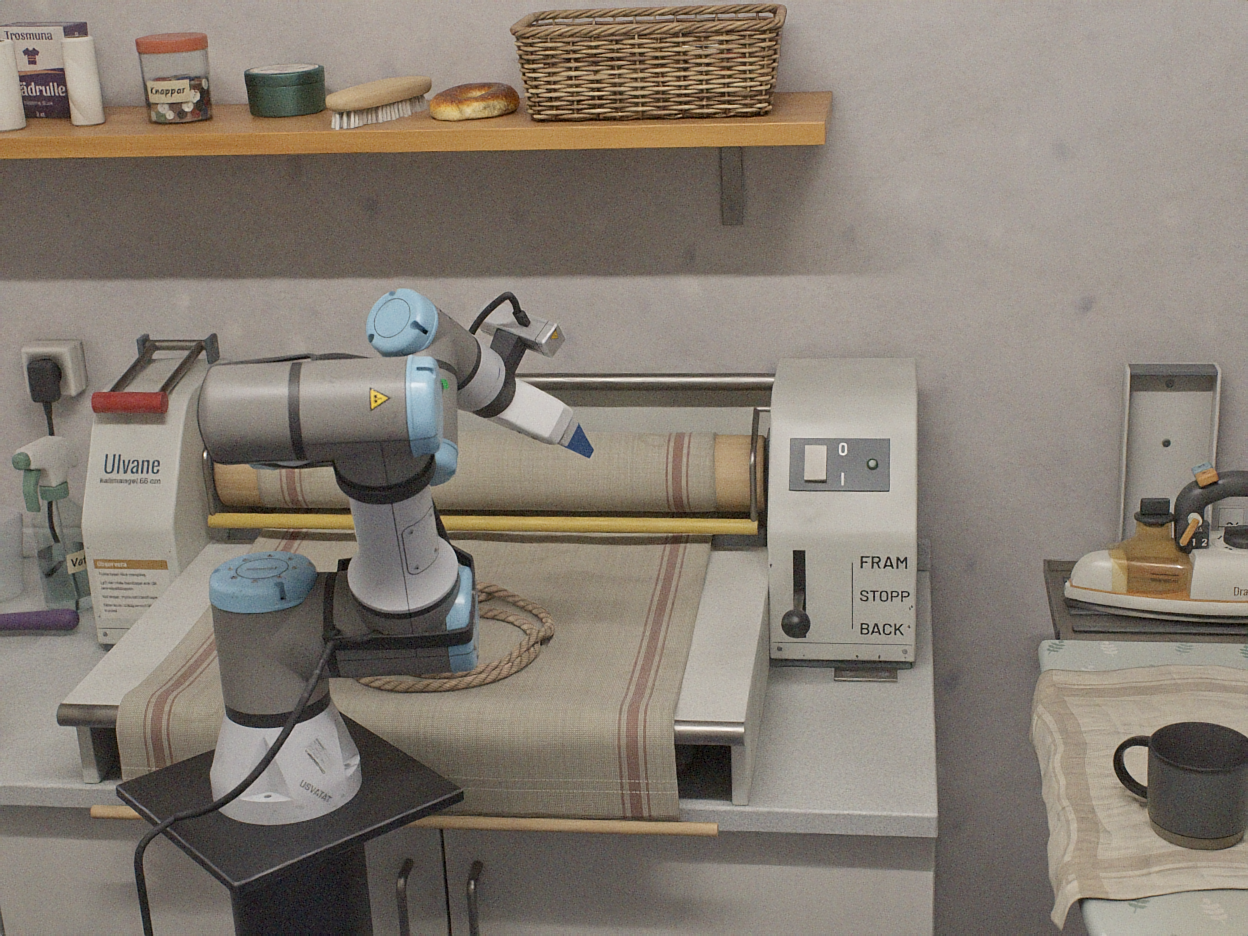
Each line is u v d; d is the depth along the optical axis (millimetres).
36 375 2365
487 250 2299
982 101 2157
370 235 2313
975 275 2227
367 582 1500
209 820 1574
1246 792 1584
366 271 2330
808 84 2177
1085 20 2110
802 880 1865
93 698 1869
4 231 2379
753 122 1987
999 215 2199
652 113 2021
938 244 2220
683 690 1831
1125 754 1758
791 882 1868
